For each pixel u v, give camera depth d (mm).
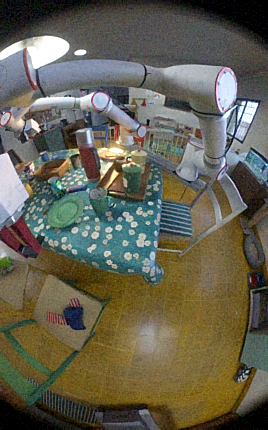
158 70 117
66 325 402
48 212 478
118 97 4289
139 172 461
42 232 408
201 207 1568
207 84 84
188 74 90
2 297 362
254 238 1145
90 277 982
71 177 640
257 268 988
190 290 934
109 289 933
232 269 1028
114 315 795
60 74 61
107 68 88
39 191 568
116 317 786
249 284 878
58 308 455
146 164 698
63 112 2236
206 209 1553
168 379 346
